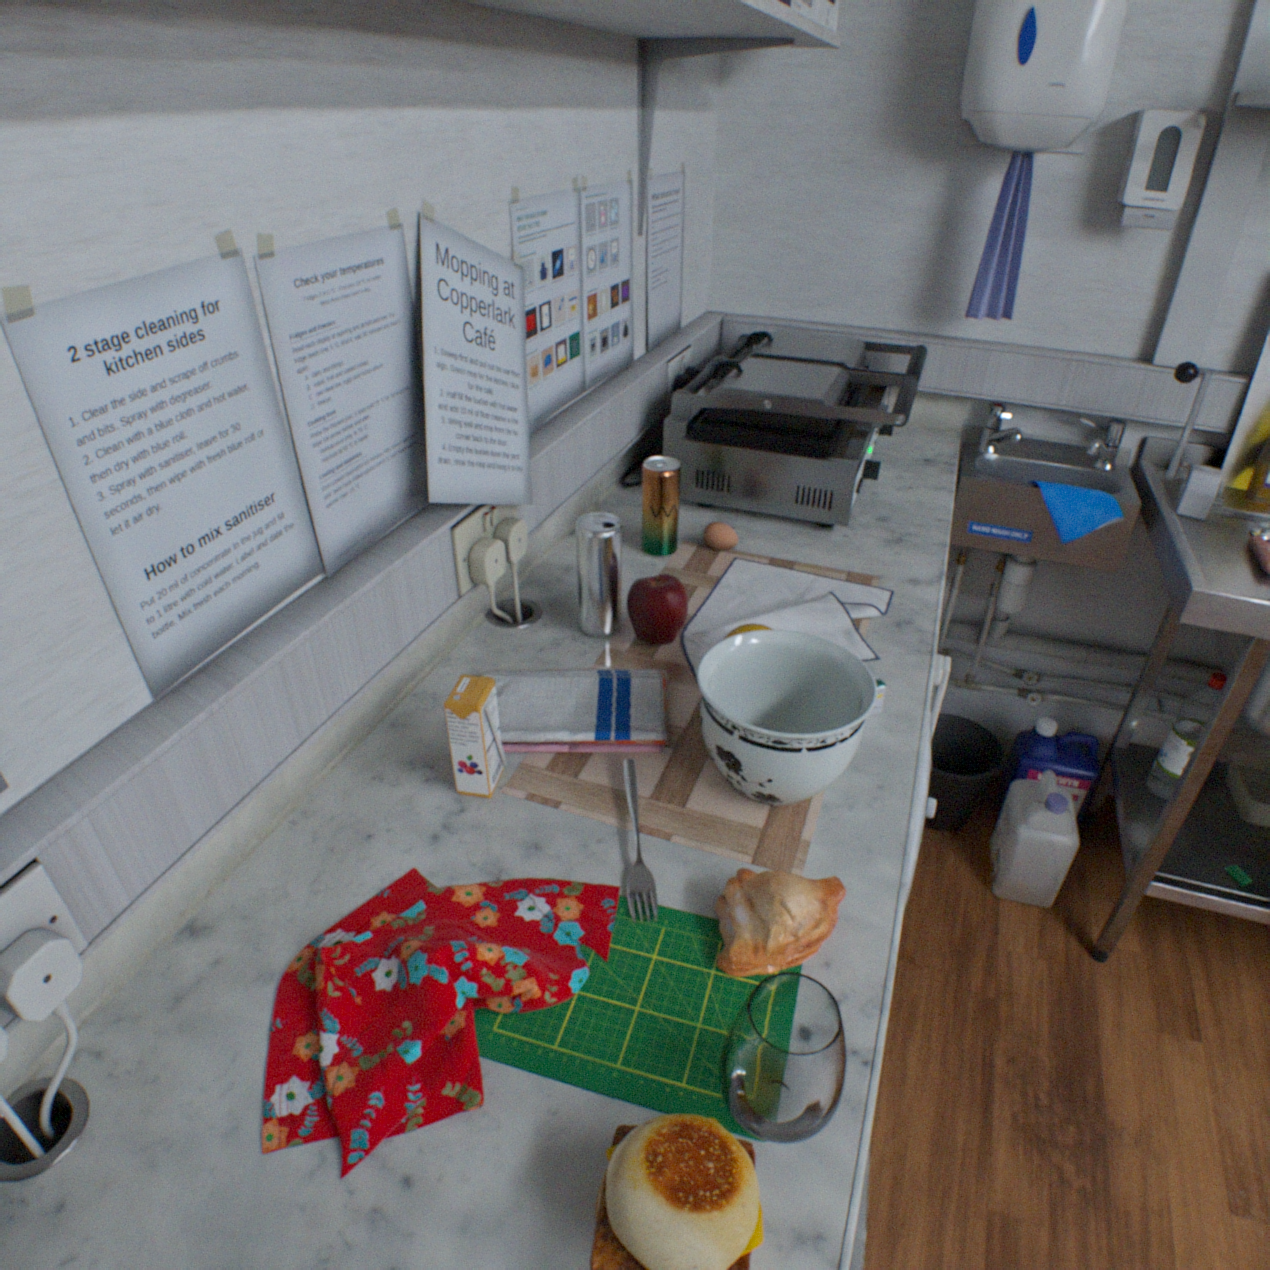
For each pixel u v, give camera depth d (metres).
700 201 1.670
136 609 0.609
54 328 0.505
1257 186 1.394
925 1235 1.267
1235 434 1.549
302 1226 0.507
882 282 1.709
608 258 1.293
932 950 1.728
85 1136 0.546
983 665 2.076
